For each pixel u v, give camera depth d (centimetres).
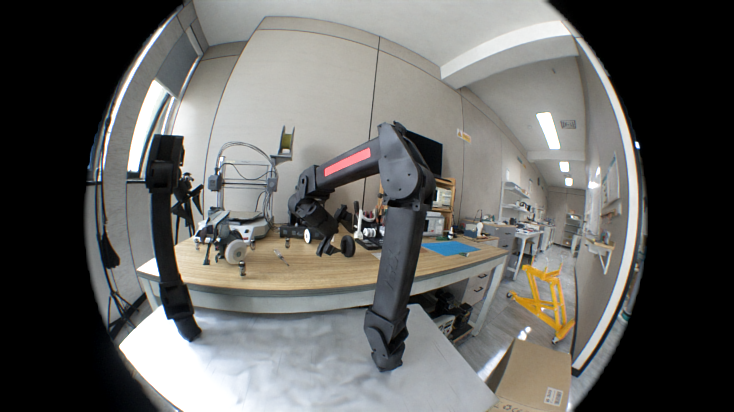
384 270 25.2
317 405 15.9
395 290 24.1
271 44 82.4
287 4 58.0
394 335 25.3
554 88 78.4
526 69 85.7
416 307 49.9
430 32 98.4
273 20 71.6
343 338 34.7
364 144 27.0
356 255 68.3
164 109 67.6
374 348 25.2
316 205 39.0
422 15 76.6
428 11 69.1
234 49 89.8
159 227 16.3
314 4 66.3
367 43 115.7
